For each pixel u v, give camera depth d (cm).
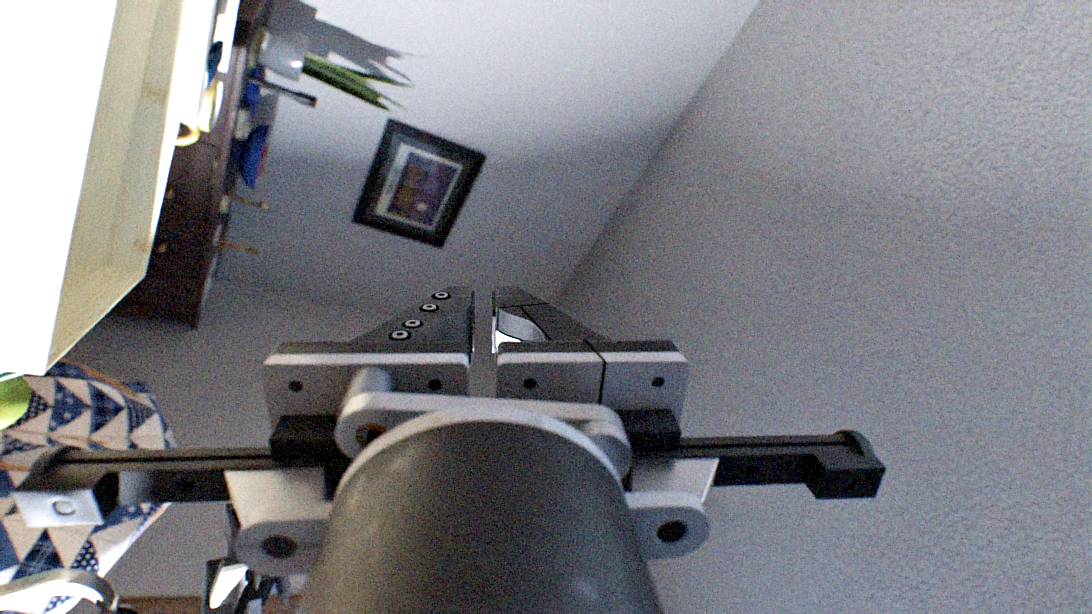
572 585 6.5
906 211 144.1
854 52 169.6
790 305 168.8
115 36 28.6
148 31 33.6
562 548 6.9
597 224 273.3
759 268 182.7
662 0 206.0
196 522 175.0
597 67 218.7
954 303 129.2
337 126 214.5
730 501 171.4
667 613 183.1
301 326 254.1
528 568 6.5
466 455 8.2
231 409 208.4
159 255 190.2
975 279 126.5
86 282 33.3
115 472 10.7
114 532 73.8
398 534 7.0
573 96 225.0
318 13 186.9
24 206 21.8
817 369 155.9
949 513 120.5
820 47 181.7
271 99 202.9
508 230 265.1
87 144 22.0
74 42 20.9
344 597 6.5
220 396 210.2
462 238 263.0
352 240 251.7
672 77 227.8
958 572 116.7
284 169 222.2
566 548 6.9
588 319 268.5
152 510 78.8
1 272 22.2
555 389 12.0
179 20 35.0
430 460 8.2
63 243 22.6
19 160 21.3
